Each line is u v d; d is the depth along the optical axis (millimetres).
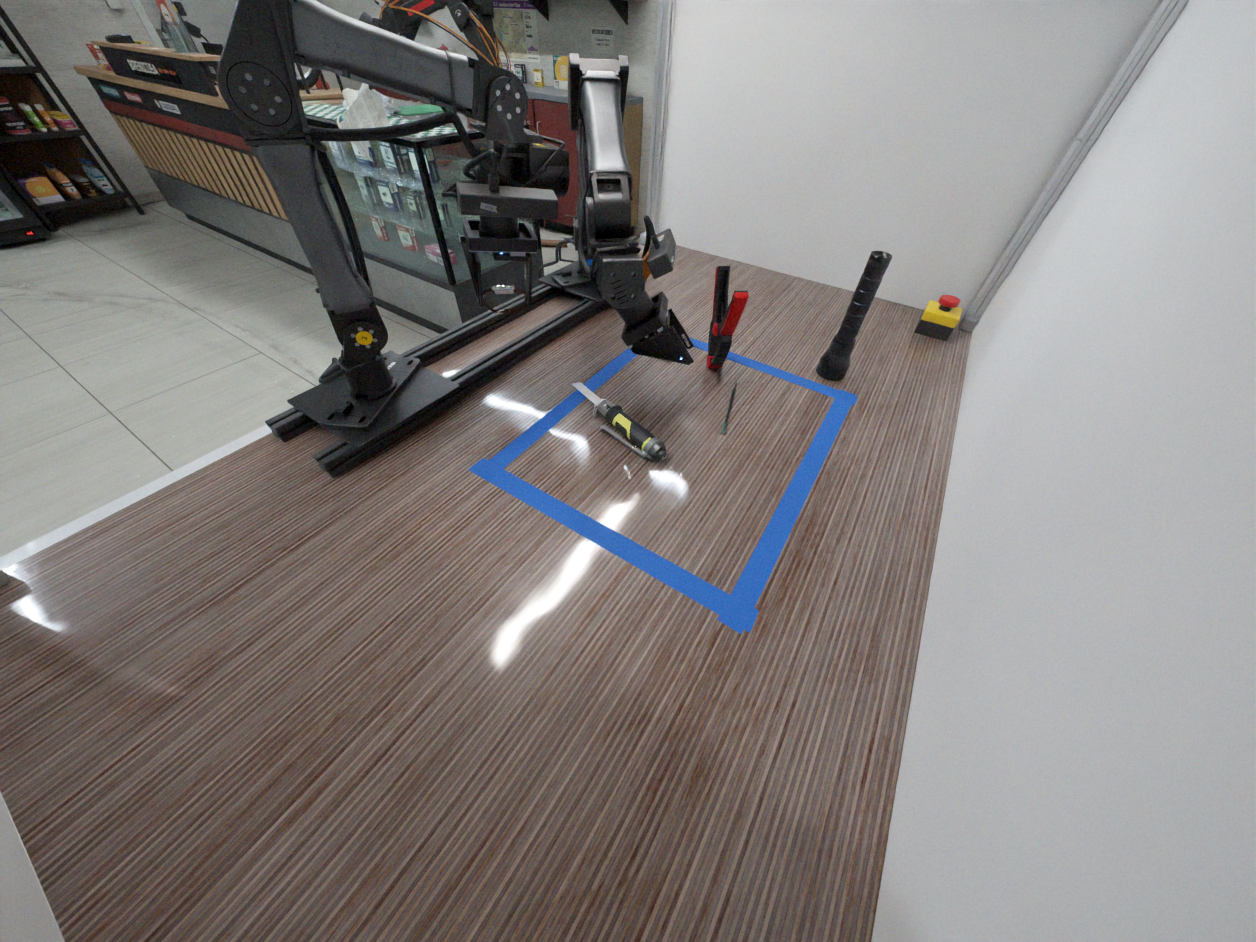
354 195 2400
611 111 616
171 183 3126
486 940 313
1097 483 318
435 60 481
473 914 322
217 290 2650
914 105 881
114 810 356
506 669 444
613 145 607
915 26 820
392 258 2198
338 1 3921
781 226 1144
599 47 2966
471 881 334
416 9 1559
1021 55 772
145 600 481
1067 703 251
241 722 403
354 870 336
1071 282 555
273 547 534
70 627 458
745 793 379
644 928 320
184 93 2257
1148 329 348
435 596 497
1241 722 168
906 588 527
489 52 1645
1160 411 291
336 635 462
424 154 1785
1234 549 202
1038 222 859
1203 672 190
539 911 324
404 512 579
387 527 561
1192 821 168
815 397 799
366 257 2266
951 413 780
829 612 501
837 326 999
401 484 614
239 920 316
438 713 414
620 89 632
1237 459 222
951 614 440
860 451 699
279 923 315
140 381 1989
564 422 722
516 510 589
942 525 586
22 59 2998
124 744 388
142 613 471
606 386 799
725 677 446
